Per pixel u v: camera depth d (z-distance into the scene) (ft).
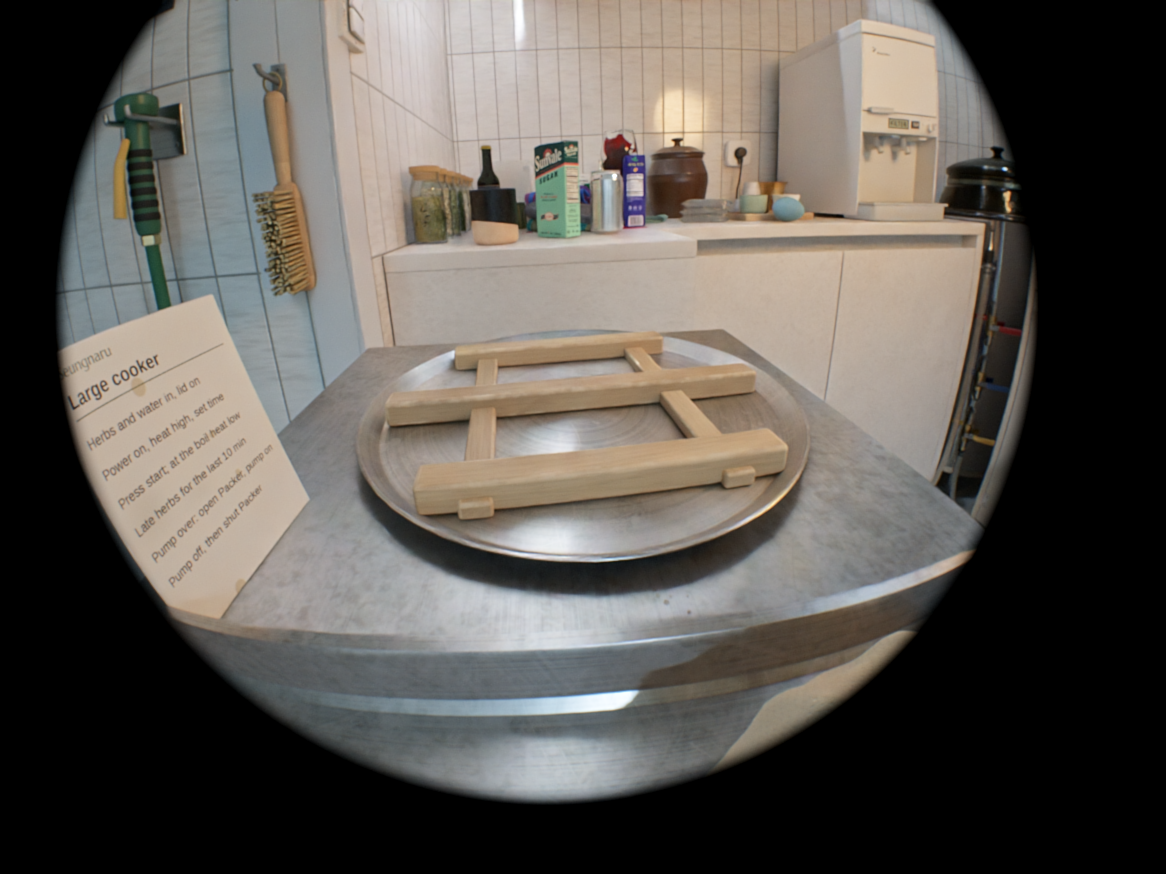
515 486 0.702
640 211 3.206
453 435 0.956
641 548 0.617
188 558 0.478
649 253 2.288
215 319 0.648
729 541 0.619
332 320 1.879
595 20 4.222
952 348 3.422
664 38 4.282
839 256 3.179
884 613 0.407
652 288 2.337
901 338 3.374
